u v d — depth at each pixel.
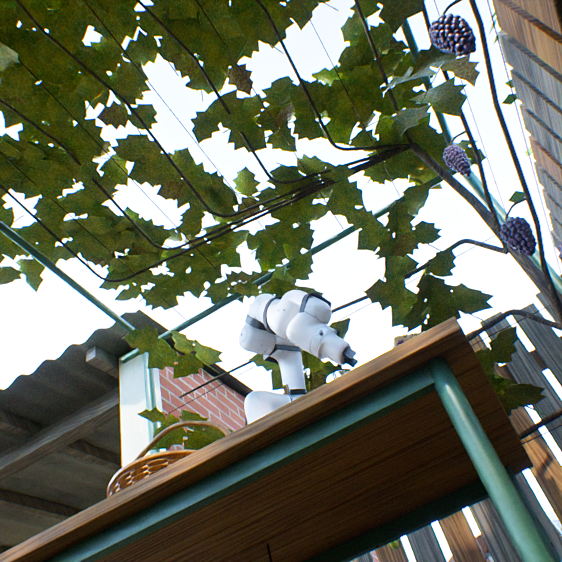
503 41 1.502
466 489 1.429
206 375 3.656
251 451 1.116
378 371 1.037
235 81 2.254
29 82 2.052
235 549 1.384
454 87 1.612
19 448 3.496
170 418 2.391
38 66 2.121
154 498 1.150
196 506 1.126
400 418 1.159
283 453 1.089
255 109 2.367
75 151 2.295
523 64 1.456
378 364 1.044
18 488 4.138
